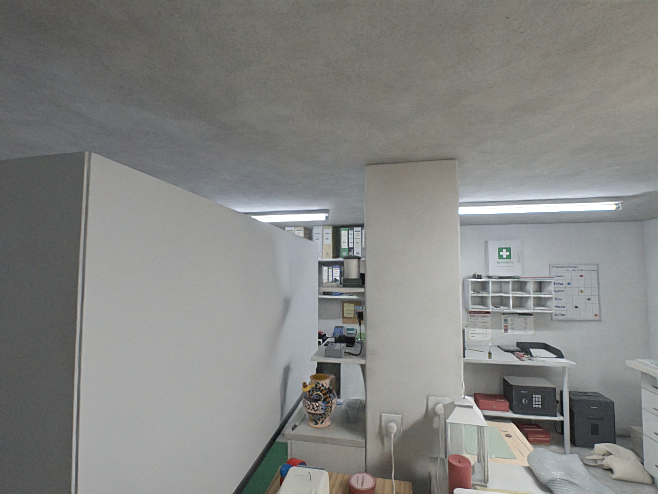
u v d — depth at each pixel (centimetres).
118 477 58.8
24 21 56.1
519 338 302.4
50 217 54.5
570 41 61.7
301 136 107.4
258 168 141.0
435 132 104.0
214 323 93.8
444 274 126.0
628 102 83.9
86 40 61.4
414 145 115.0
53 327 52.9
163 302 72.2
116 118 93.7
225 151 120.7
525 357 267.0
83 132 102.9
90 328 53.9
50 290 53.5
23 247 55.3
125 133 104.1
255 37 61.3
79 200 53.5
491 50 64.7
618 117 92.3
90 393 53.6
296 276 181.2
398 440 125.4
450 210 127.1
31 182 55.8
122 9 54.1
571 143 112.0
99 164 56.0
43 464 51.6
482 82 76.0
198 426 84.8
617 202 192.9
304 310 198.1
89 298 53.8
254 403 121.3
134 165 136.1
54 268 53.6
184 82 76.0
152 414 68.0
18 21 56.0
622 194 186.5
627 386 281.8
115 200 59.4
